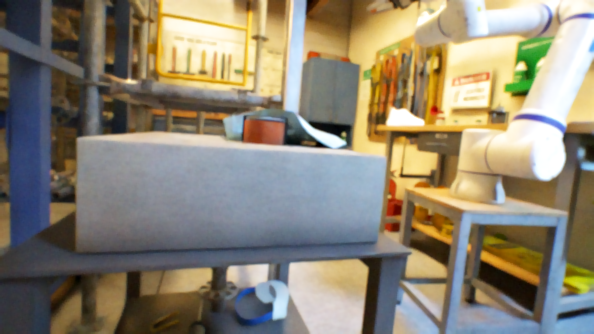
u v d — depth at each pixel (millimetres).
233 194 424
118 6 1747
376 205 499
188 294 989
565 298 1225
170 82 3631
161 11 1750
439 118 2417
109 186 374
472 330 1051
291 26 1081
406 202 1371
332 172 468
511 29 1104
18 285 330
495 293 1314
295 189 452
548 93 1003
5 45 691
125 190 380
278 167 440
